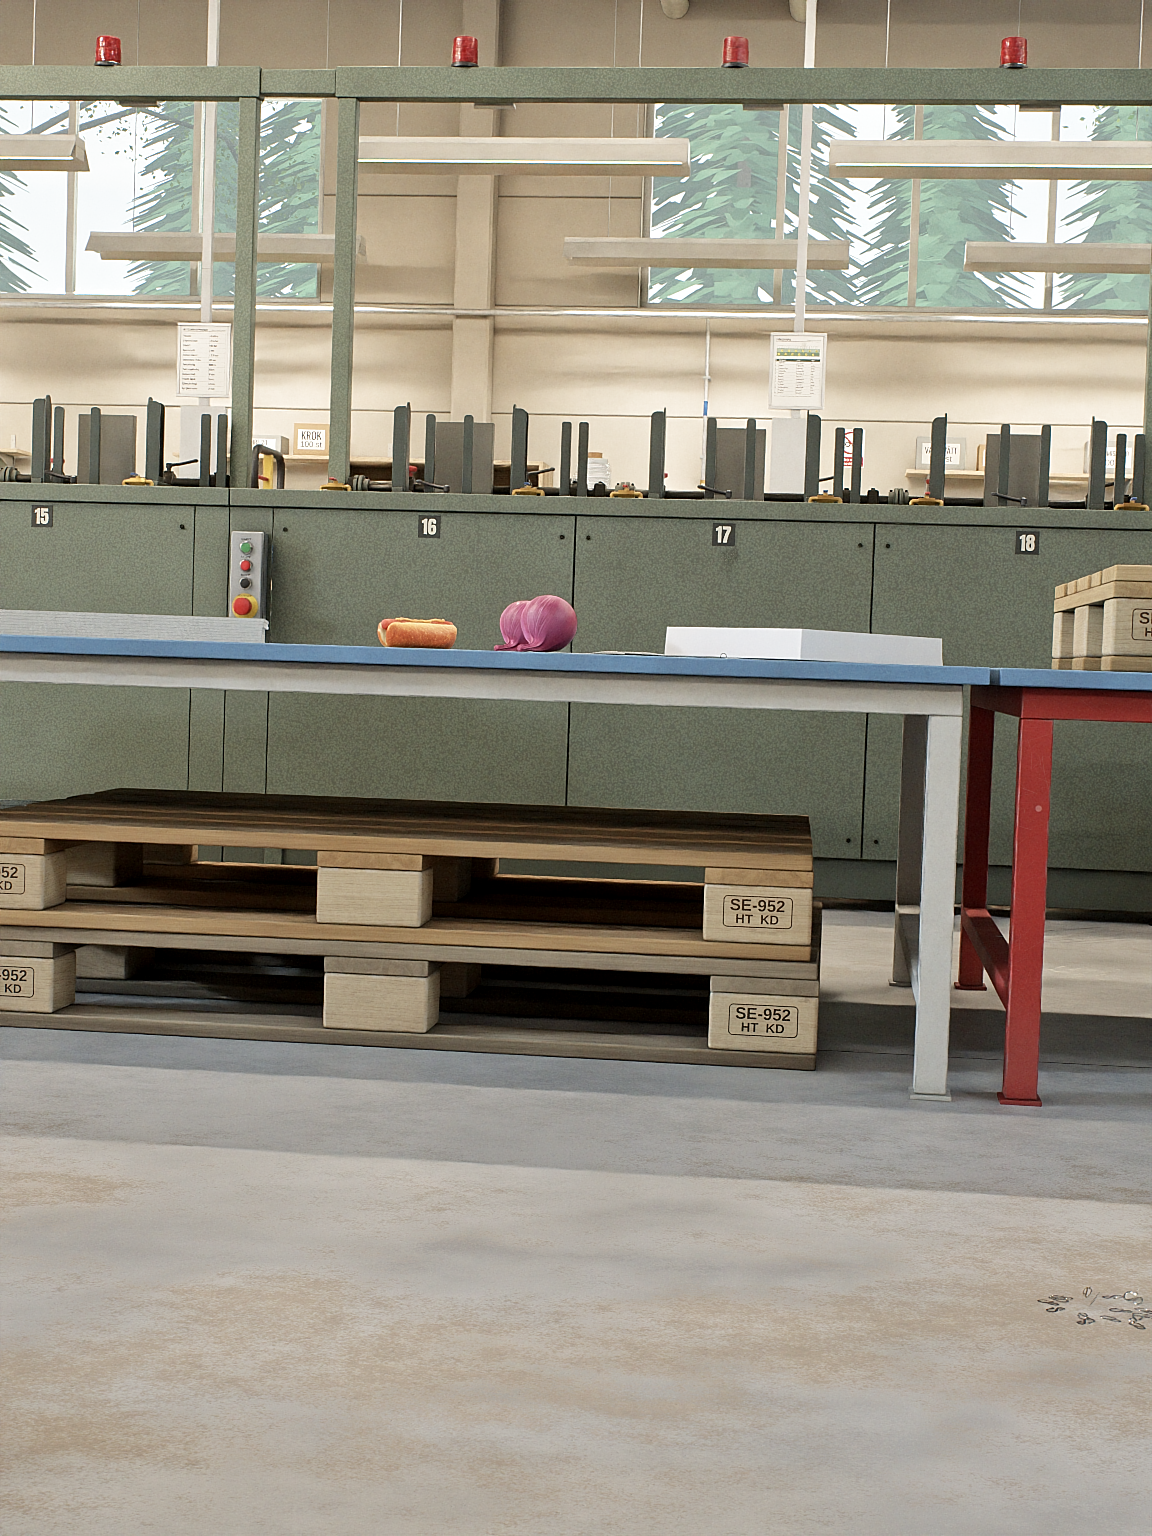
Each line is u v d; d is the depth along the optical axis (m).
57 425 5.250
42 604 5.053
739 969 2.940
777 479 9.418
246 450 5.467
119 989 3.381
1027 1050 2.752
